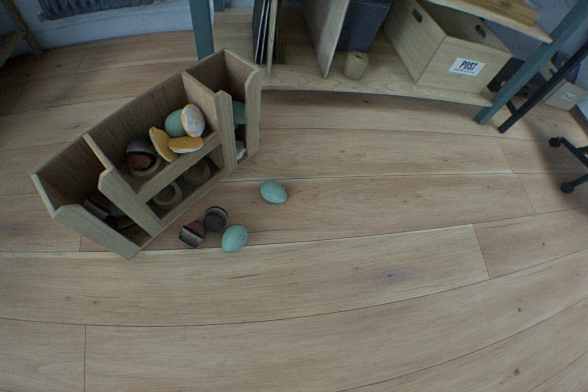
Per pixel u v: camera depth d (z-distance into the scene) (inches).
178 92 21.38
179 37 41.52
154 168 20.82
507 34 45.85
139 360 20.73
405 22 34.34
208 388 20.51
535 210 33.50
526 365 23.09
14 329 19.52
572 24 20.47
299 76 32.27
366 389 21.66
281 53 34.18
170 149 20.87
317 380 21.78
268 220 28.32
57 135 30.24
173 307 23.33
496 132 40.08
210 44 24.05
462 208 31.84
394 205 30.83
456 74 32.93
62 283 22.57
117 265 24.30
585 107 46.06
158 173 20.35
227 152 26.44
